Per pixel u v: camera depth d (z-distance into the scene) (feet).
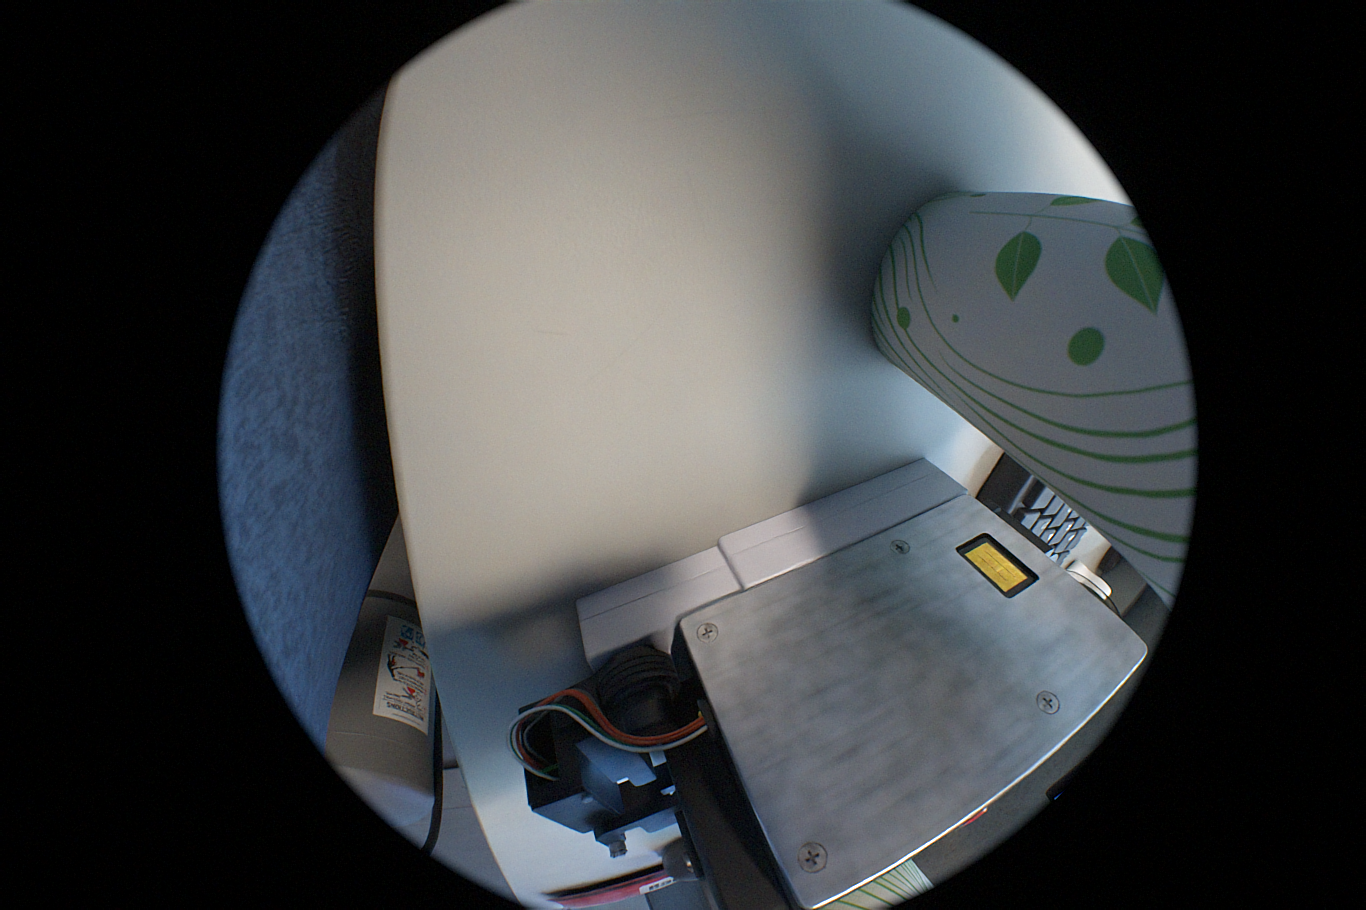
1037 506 0.599
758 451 0.422
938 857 2.104
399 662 1.691
